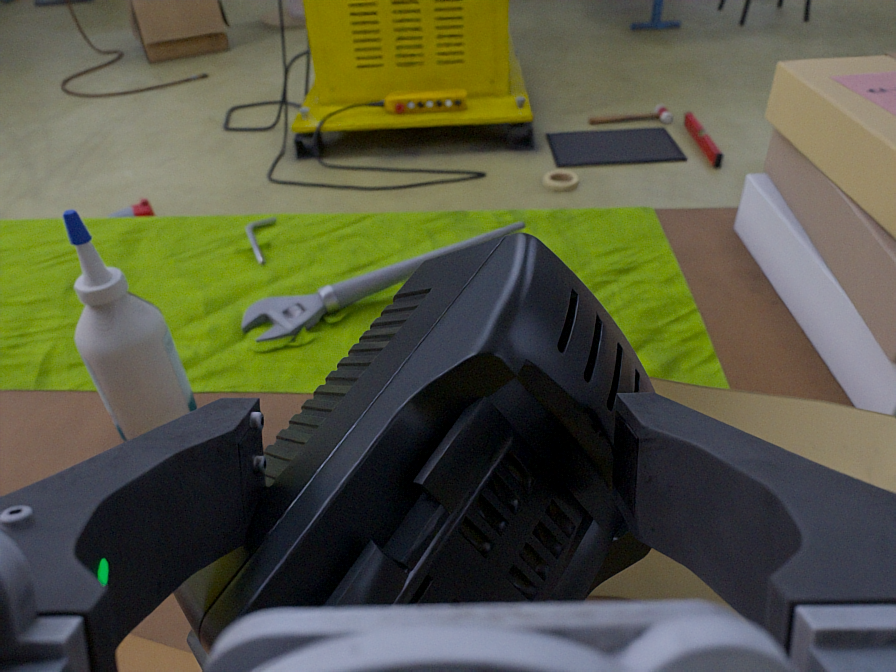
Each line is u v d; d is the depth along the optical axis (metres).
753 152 2.372
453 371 0.140
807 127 0.555
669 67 3.154
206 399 0.538
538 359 0.147
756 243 0.650
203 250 0.724
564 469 0.156
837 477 0.110
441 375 0.141
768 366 0.535
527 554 0.153
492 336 0.142
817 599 0.079
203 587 0.137
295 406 0.526
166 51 3.651
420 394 0.142
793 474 0.111
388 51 2.469
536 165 2.379
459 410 0.145
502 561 0.145
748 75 3.010
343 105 2.589
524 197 2.190
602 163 2.343
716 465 0.120
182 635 0.382
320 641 0.057
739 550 0.115
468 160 2.442
